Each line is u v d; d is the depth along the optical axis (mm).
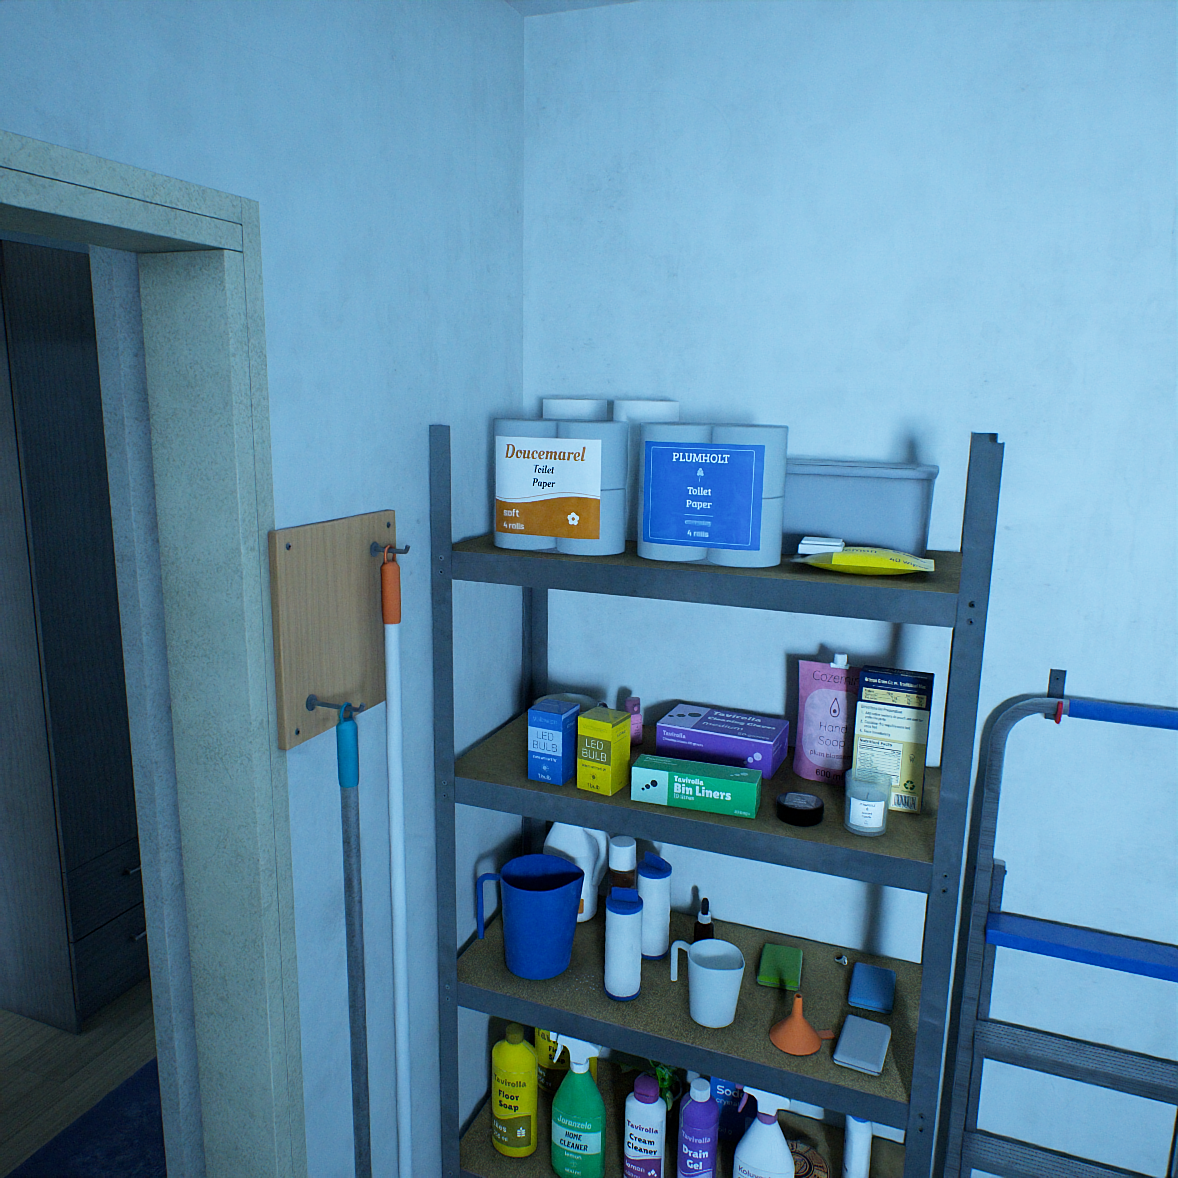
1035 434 1473
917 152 1463
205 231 1018
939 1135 1738
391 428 1385
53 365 2474
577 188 1670
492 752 1640
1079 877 1566
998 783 1529
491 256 1618
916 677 1393
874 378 1545
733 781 1399
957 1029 1689
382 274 1330
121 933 2851
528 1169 1684
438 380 1494
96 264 1090
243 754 1169
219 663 1157
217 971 1255
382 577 1328
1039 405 1464
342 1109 1423
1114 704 1455
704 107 1567
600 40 1610
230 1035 1268
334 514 1277
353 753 1219
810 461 1513
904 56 1446
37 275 2410
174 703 1197
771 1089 1423
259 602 1148
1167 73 1330
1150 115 1346
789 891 1761
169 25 955
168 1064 1295
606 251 1671
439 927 1598
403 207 1363
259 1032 1247
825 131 1506
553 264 1712
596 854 1790
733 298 1605
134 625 1171
